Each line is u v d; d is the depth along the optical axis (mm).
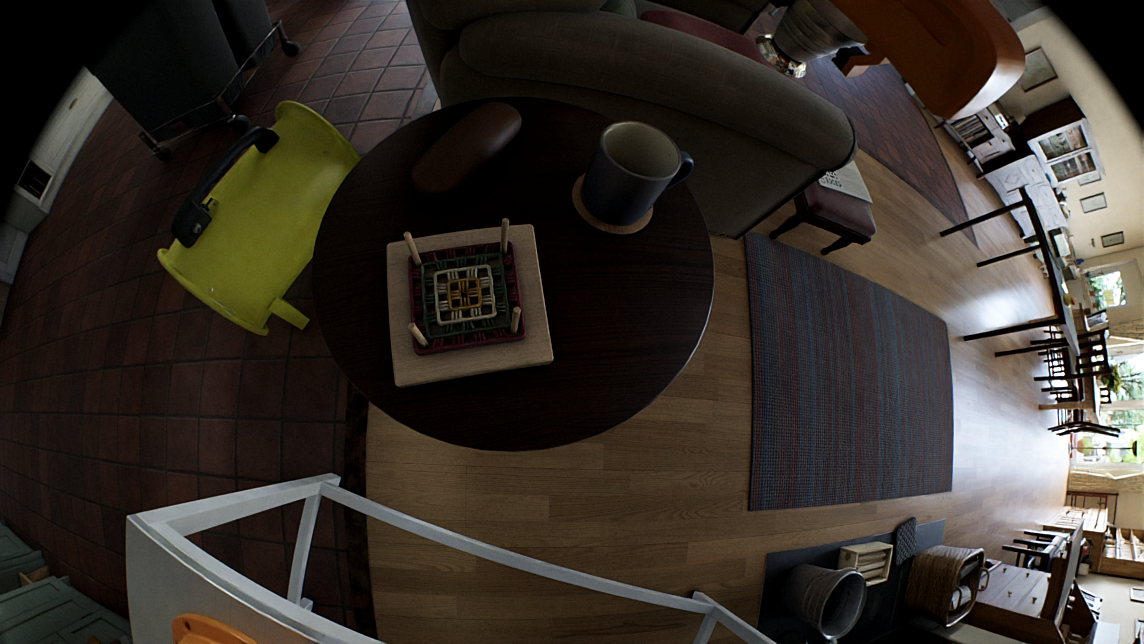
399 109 811
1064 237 1781
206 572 219
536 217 364
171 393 658
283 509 764
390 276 315
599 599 957
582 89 407
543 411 366
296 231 529
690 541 1018
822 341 1140
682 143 512
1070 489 2824
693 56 338
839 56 112
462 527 878
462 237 331
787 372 1097
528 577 914
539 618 919
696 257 408
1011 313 1847
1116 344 1690
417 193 317
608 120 384
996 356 1629
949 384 1392
